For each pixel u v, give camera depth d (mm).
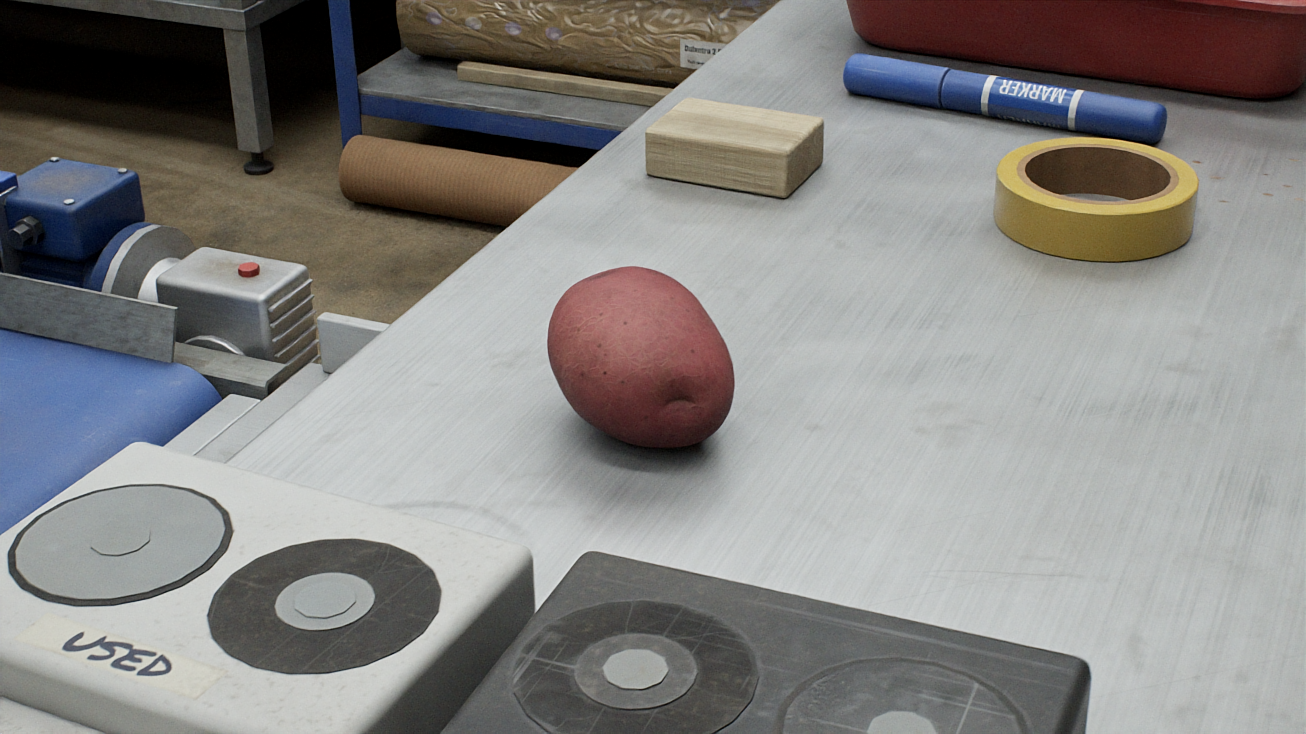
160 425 1330
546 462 557
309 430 575
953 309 640
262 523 457
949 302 645
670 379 539
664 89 2618
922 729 384
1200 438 564
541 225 706
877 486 543
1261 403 581
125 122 2990
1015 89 784
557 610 424
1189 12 792
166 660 409
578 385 549
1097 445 561
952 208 714
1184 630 480
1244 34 787
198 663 408
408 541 449
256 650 412
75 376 1368
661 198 727
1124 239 667
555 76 2671
